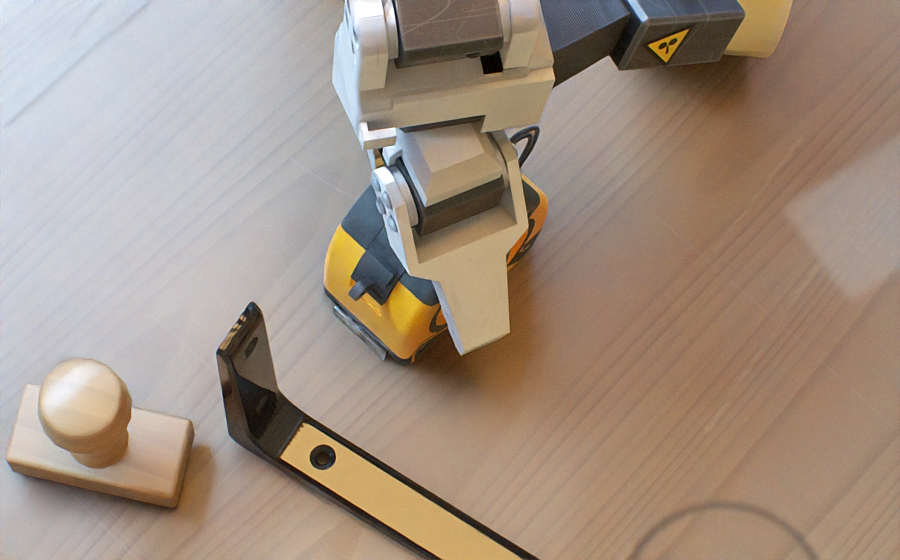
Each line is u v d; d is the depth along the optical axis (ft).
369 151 2.113
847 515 2.191
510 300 2.258
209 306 2.228
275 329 2.224
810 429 2.226
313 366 2.211
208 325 2.220
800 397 2.240
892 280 2.304
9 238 2.241
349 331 2.230
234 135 2.310
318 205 2.285
